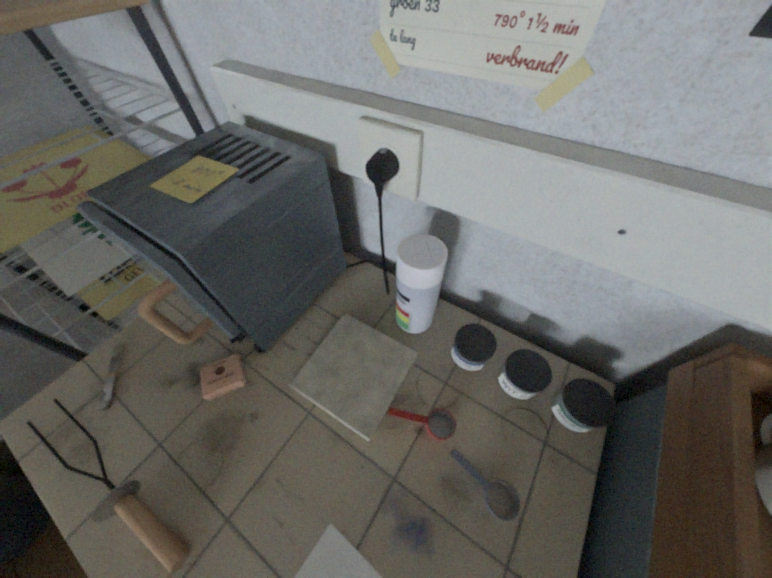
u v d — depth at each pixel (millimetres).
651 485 299
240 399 437
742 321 303
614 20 212
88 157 681
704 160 236
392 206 480
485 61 271
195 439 406
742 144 218
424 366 458
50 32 744
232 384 435
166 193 340
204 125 637
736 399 261
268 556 331
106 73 728
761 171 223
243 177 355
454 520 345
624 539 298
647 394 376
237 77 417
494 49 261
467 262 473
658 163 249
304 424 413
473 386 438
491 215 339
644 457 327
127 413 430
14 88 742
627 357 423
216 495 367
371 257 629
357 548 333
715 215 225
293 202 374
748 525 210
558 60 242
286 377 455
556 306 432
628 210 256
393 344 470
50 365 1069
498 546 330
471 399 426
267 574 323
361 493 364
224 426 415
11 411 1031
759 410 296
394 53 311
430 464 380
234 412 426
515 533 336
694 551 229
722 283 255
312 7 327
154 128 796
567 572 316
